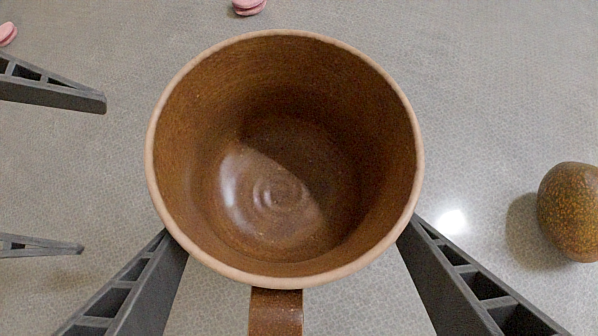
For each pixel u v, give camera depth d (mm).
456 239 266
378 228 110
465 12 377
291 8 397
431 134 309
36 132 356
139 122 344
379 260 266
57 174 327
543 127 302
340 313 252
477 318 64
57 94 113
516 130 303
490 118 311
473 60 343
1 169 340
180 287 270
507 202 274
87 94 117
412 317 244
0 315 265
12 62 103
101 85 374
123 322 67
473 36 359
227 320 256
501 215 270
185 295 267
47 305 268
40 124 361
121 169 322
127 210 303
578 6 378
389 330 242
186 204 117
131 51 393
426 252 93
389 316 247
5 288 277
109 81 375
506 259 254
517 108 313
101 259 284
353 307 253
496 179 284
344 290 259
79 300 269
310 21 384
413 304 249
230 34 386
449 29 365
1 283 280
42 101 118
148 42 396
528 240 258
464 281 75
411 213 103
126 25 418
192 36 392
